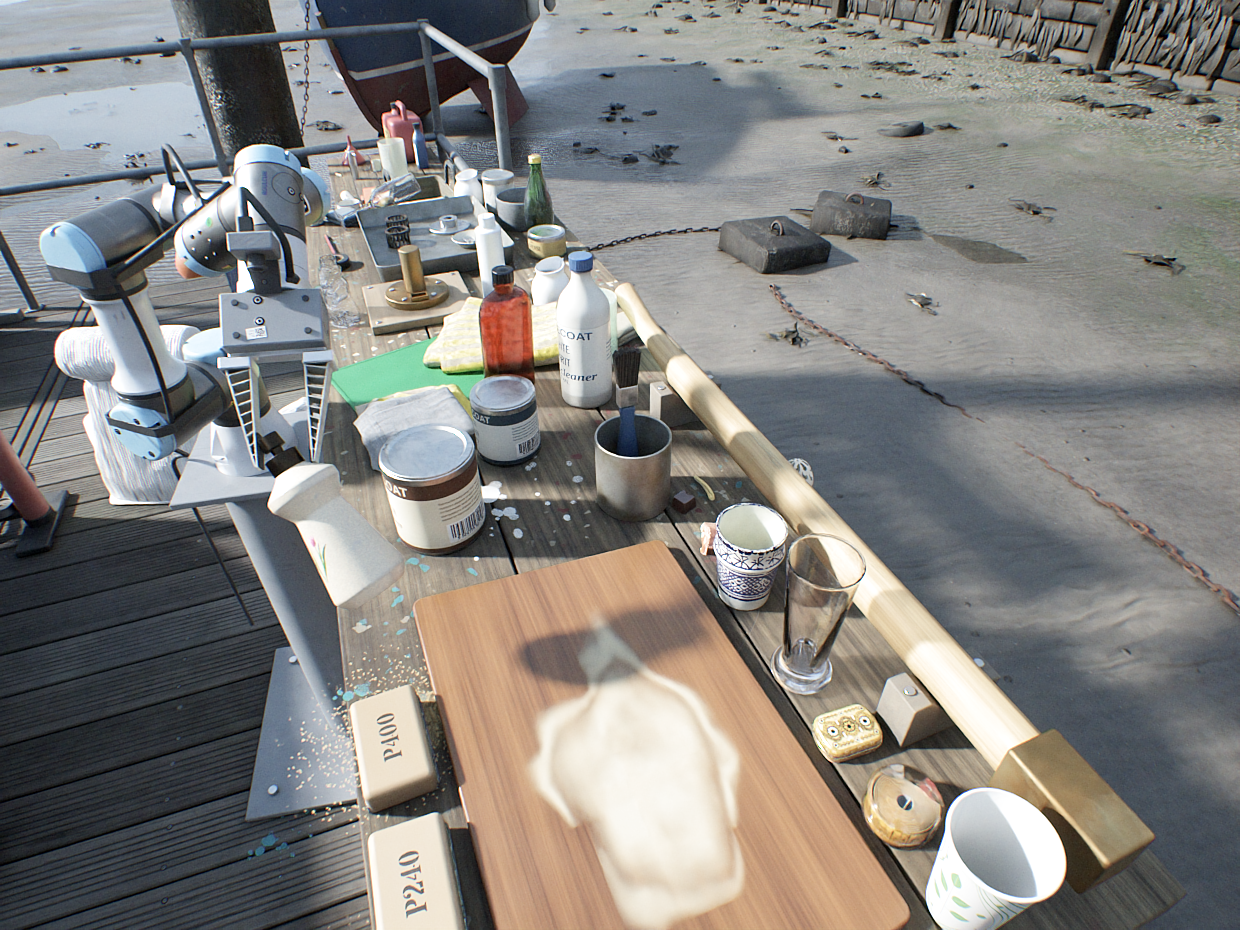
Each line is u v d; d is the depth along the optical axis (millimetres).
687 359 1058
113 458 2094
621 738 659
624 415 884
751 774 630
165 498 2167
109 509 2160
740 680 708
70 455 2384
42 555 2000
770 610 797
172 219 843
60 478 2283
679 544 882
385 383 1186
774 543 788
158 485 2135
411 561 862
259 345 645
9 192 3012
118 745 1530
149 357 862
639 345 1285
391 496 831
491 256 1368
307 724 1561
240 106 3309
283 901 1283
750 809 605
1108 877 516
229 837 1376
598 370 1083
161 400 917
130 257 818
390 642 766
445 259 1515
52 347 3008
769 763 638
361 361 1246
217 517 2127
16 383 2772
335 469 655
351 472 1001
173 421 921
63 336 1925
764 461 865
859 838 583
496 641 749
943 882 513
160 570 1953
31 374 2827
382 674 733
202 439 1186
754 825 594
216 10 3064
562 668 722
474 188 1879
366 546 642
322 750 1511
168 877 1313
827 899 546
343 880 1314
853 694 710
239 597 1340
